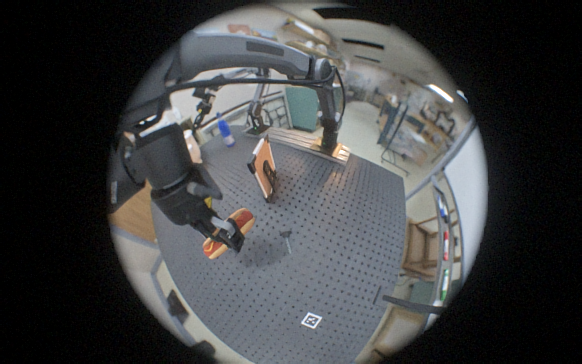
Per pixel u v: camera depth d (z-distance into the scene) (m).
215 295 0.199
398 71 2.048
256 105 0.508
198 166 0.090
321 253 0.292
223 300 0.195
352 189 0.414
